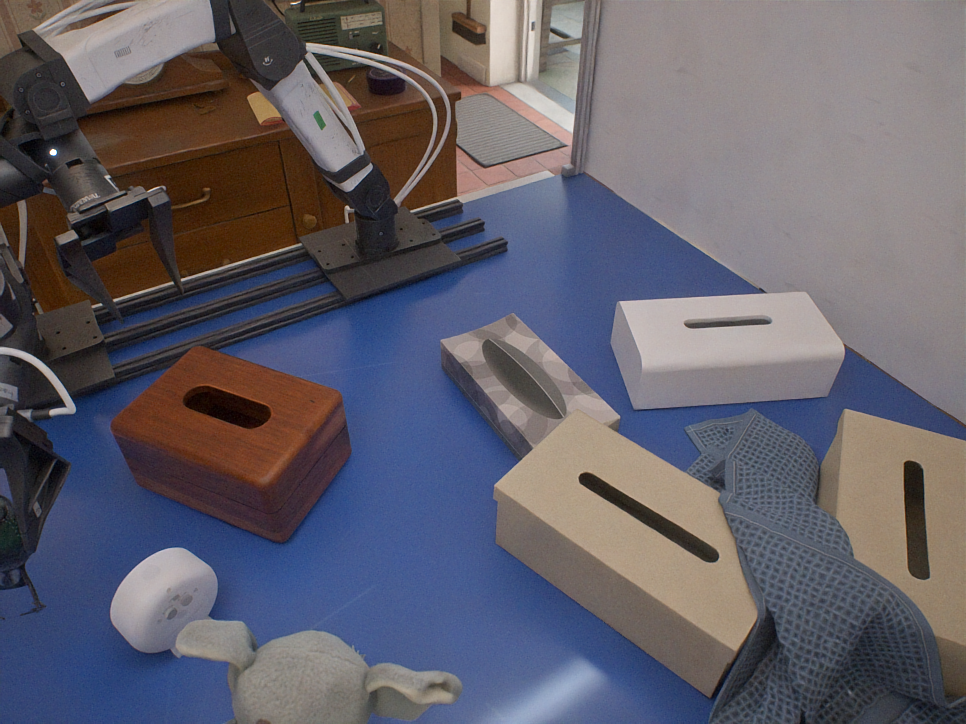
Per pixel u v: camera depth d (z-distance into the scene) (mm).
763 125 1017
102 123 1644
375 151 1790
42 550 770
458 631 705
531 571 755
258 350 1016
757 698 631
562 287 1131
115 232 810
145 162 1514
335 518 804
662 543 669
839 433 787
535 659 684
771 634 656
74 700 651
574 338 1039
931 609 614
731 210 1127
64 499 821
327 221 1840
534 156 3378
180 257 1693
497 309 1089
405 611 720
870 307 976
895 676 631
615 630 706
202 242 1698
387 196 1068
